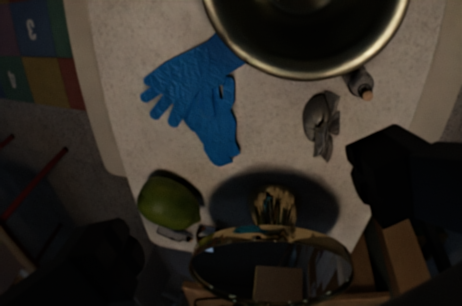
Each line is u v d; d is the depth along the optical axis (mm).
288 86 453
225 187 578
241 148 522
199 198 605
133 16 415
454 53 657
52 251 2454
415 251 769
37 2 1060
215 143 498
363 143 61
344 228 623
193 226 664
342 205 581
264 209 520
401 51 406
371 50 284
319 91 452
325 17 369
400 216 53
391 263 742
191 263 423
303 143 505
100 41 440
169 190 512
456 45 646
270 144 512
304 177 546
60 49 1172
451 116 1180
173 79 443
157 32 426
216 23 284
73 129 1423
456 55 659
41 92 1310
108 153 940
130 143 545
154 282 1130
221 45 409
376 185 50
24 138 1531
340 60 297
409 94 440
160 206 489
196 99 459
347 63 294
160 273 1195
